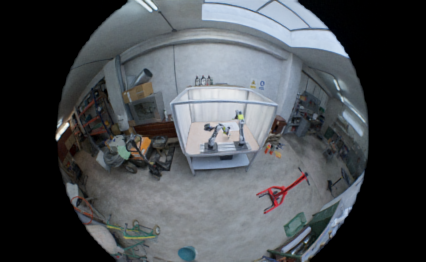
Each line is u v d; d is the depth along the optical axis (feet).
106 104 5.098
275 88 6.898
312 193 3.211
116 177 4.427
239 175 5.847
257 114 4.683
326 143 7.555
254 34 3.111
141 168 5.802
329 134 7.677
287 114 7.556
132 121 6.040
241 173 5.965
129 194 3.789
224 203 4.350
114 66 2.669
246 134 5.525
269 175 5.585
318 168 4.771
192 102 2.747
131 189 4.155
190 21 2.073
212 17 1.952
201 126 6.199
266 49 4.049
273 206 3.702
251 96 5.147
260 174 5.756
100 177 3.543
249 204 4.148
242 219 3.451
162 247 1.646
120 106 5.006
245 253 1.601
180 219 3.420
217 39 3.876
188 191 4.916
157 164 5.331
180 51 4.509
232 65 5.638
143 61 4.210
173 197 4.476
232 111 6.357
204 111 6.184
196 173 6.004
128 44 1.925
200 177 5.767
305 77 5.561
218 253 1.810
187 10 1.086
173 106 2.758
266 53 4.746
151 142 6.210
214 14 1.788
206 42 4.294
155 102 5.376
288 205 3.401
